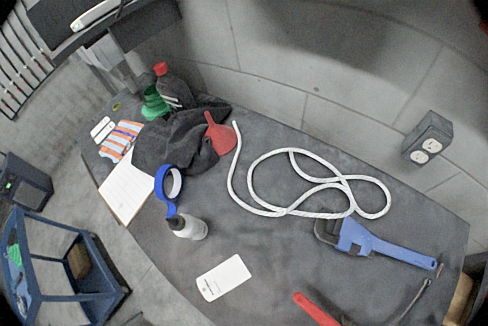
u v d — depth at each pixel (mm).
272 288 322
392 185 382
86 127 736
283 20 276
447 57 142
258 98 515
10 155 1199
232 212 421
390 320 232
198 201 448
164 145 485
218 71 521
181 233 318
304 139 493
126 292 1032
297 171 439
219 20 353
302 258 344
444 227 293
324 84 339
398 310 238
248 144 514
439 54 149
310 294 303
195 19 386
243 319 296
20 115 1263
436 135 198
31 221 1569
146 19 328
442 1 93
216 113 536
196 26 407
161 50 605
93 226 1415
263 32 322
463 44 109
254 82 468
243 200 432
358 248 307
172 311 992
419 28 146
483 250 248
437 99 196
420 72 191
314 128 467
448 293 208
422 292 235
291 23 272
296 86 391
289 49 322
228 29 363
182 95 468
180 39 488
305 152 456
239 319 297
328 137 458
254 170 469
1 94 907
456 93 162
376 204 369
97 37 569
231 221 410
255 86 479
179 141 486
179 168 459
